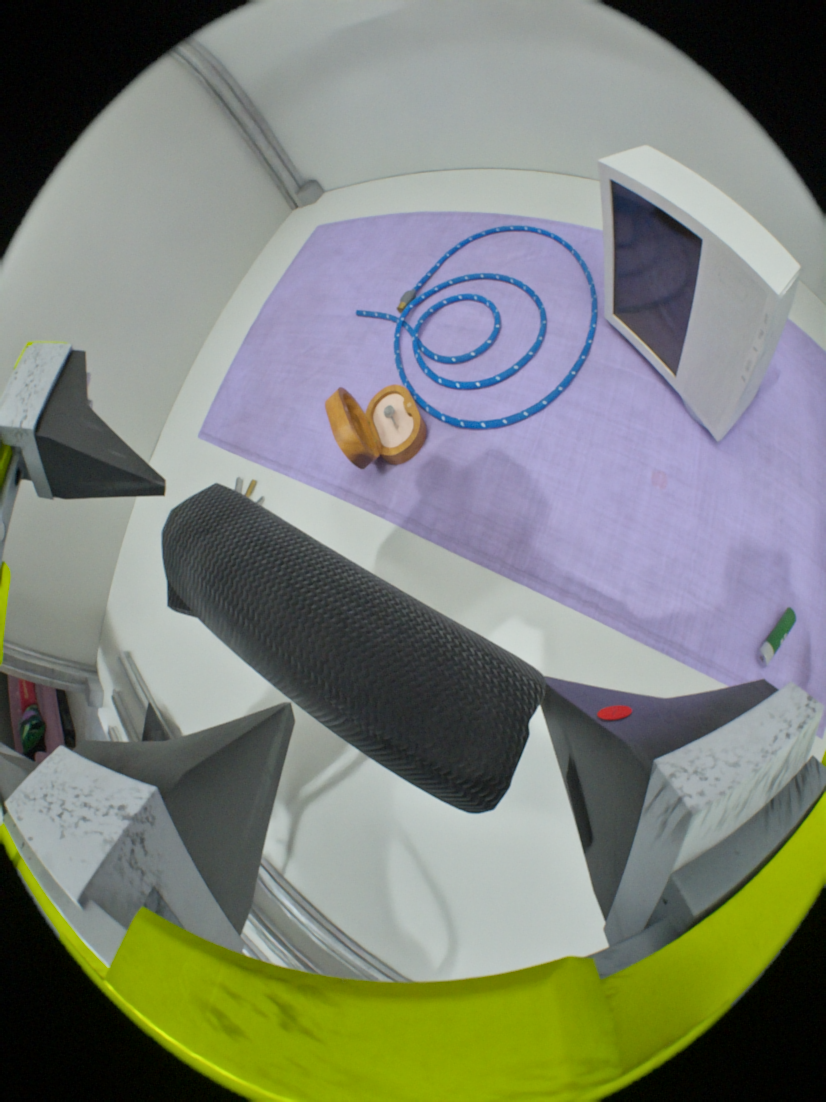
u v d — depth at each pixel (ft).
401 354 1.224
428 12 0.540
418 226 1.413
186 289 1.626
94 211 0.776
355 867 0.877
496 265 1.191
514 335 1.088
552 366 1.011
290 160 1.672
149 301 1.435
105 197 0.790
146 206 1.094
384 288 1.356
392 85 1.044
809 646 0.554
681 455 0.825
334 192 1.866
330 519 1.168
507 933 0.694
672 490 0.818
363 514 1.127
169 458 1.699
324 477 1.213
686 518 0.785
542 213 1.198
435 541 1.020
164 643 1.375
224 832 0.180
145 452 1.774
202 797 0.168
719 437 0.725
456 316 1.185
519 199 1.264
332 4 0.445
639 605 0.795
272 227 1.954
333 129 1.393
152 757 0.169
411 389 1.145
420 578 1.016
